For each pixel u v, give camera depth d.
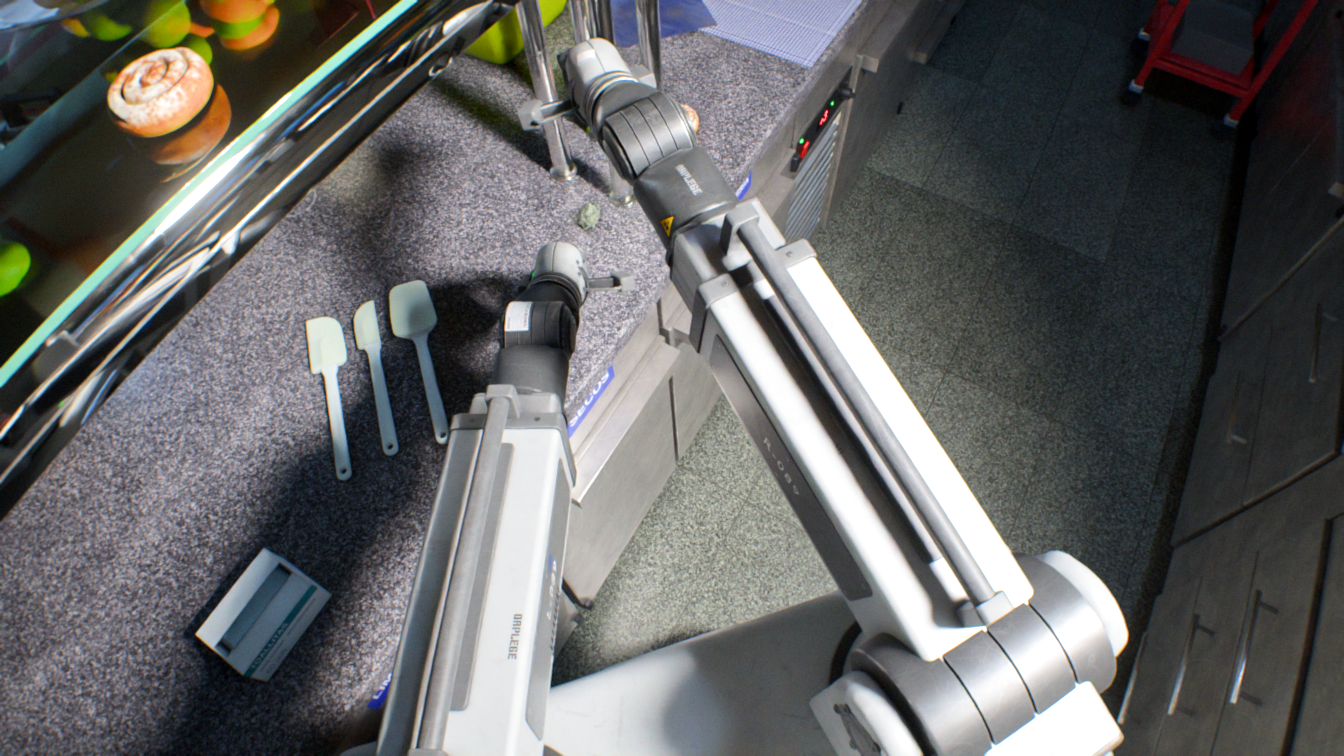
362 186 1.113
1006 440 1.845
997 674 0.392
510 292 1.004
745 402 0.492
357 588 0.808
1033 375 1.935
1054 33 2.659
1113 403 1.887
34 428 0.399
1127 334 1.990
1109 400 1.891
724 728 0.546
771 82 1.201
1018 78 2.527
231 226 0.472
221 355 0.968
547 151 1.136
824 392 0.453
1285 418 1.328
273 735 0.730
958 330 2.011
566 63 0.646
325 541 0.836
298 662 0.768
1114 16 2.719
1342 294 1.290
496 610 0.455
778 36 1.260
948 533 0.398
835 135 1.707
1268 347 1.533
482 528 0.468
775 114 1.163
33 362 0.388
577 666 1.608
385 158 1.142
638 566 1.714
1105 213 2.209
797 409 0.451
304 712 0.742
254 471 0.881
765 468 1.827
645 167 0.549
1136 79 2.362
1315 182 1.608
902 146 2.365
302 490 0.868
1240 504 1.359
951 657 0.400
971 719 0.383
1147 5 2.761
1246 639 1.058
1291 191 1.741
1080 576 0.431
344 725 0.749
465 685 0.421
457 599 0.430
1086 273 2.097
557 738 0.545
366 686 0.758
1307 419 1.244
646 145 0.541
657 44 0.938
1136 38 2.557
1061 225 2.188
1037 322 2.017
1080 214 2.209
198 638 0.781
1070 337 1.990
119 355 0.435
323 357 0.948
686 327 1.213
